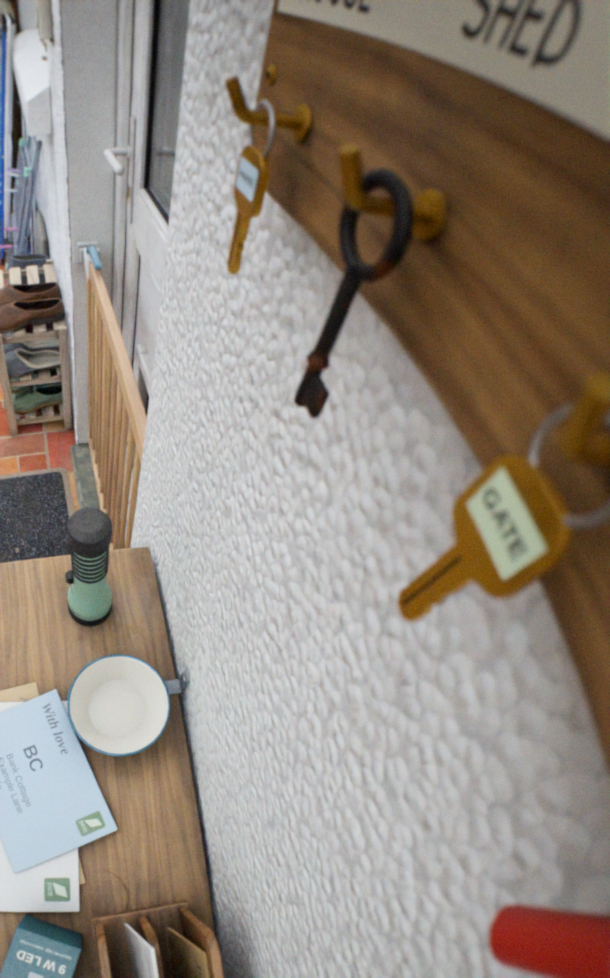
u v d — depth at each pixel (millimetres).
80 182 891
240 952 362
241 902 359
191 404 360
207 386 316
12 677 536
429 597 96
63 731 502
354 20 73
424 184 78
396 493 144
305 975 234
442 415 115
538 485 61
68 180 885
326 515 194
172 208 300
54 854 454
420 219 80
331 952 206
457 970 116
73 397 1660
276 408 222
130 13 532
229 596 341
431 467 124
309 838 236
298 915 248
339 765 203
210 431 328
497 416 81
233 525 314
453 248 78
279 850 278
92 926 423
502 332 73
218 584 363
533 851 92
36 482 1699
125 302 1141
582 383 58
